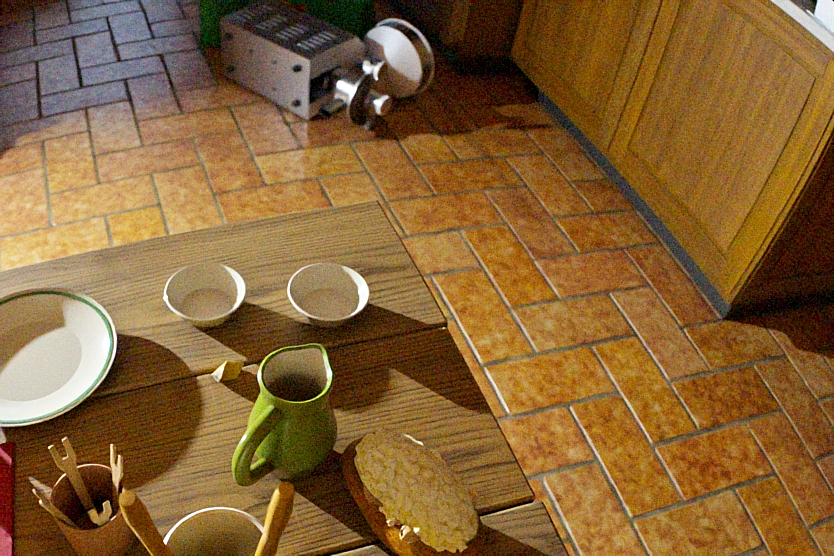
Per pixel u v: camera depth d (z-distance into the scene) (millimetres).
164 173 1956
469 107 2170
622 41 1622
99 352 615
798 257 1461
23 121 2132
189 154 2004
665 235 1831
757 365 1624
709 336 1667
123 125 2094
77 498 523
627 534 1382
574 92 1921
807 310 1744
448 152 2024
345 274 652
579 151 2064
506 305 1699
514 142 2070
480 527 491
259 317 649
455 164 1993
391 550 514
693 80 1432
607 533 1383
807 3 1020
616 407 1544
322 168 1968
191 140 2045
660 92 1565
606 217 1892
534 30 1984
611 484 1443
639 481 1445
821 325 1716
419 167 1979
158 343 634
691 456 1479
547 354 1621
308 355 499
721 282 1586
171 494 556
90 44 2410
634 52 1595
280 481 562
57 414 574
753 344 1661
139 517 283
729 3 1190
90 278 677
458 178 1957
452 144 2048
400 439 494
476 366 1596
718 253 1566
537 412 1535
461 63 2246
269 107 2140
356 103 1950
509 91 2242
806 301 1728
